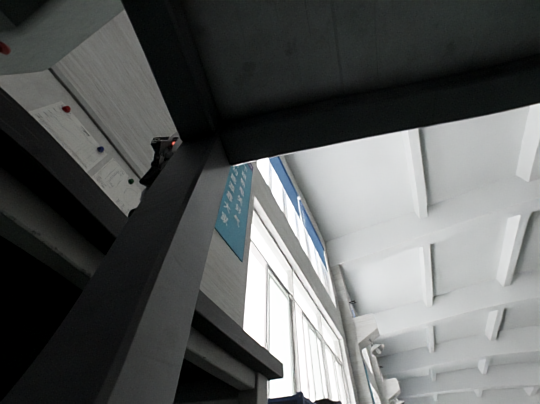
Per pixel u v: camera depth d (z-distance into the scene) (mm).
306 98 161
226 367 353
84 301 64
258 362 398
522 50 140
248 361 396
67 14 548
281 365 456
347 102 145
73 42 696
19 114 179
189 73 130
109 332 54
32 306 311
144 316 58
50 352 53
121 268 71
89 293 66
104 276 70
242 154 159
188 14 132
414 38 137
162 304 67
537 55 137
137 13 112
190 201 98
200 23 134
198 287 90
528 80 128
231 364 367
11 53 580
